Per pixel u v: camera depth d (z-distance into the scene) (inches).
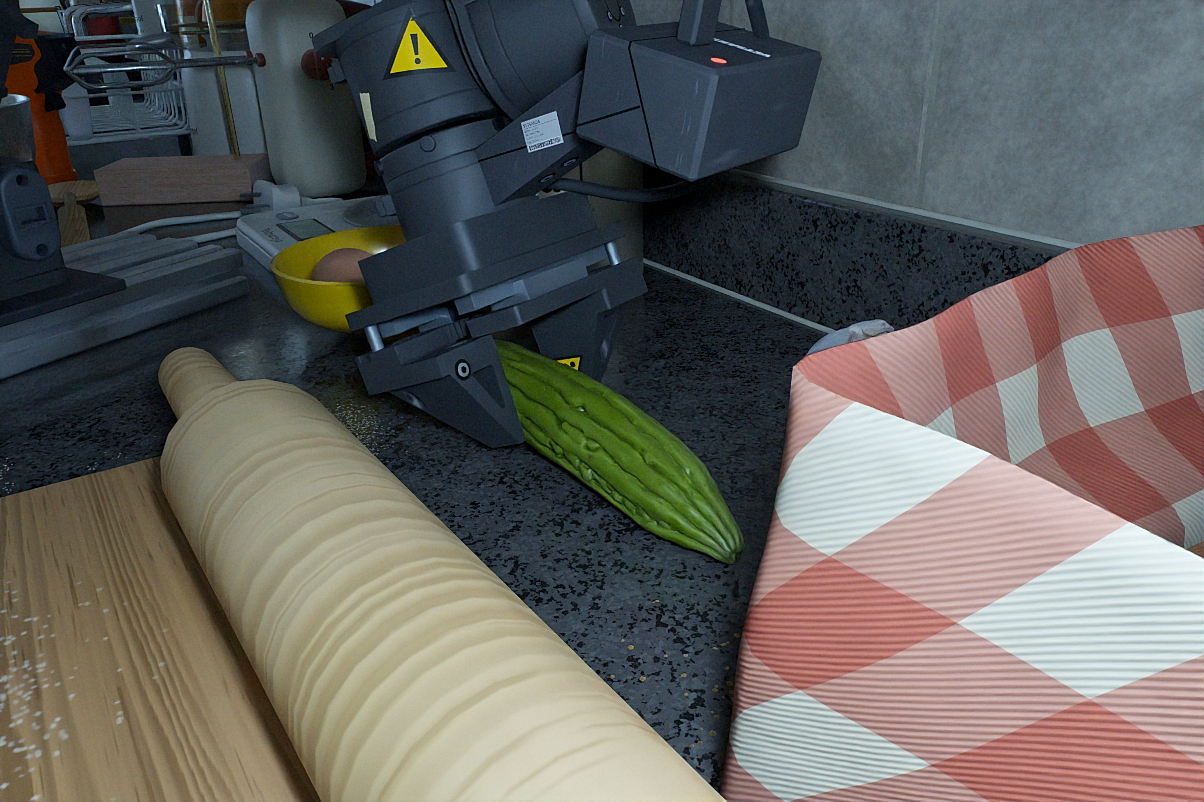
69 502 12.55
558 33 12.43
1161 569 4.26
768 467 14.53
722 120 10.31
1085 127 14.98
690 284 23.34
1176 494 10.43
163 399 17.61
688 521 12.01
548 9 12.32
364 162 34.35
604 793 5.18
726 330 20.23
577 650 10.67
